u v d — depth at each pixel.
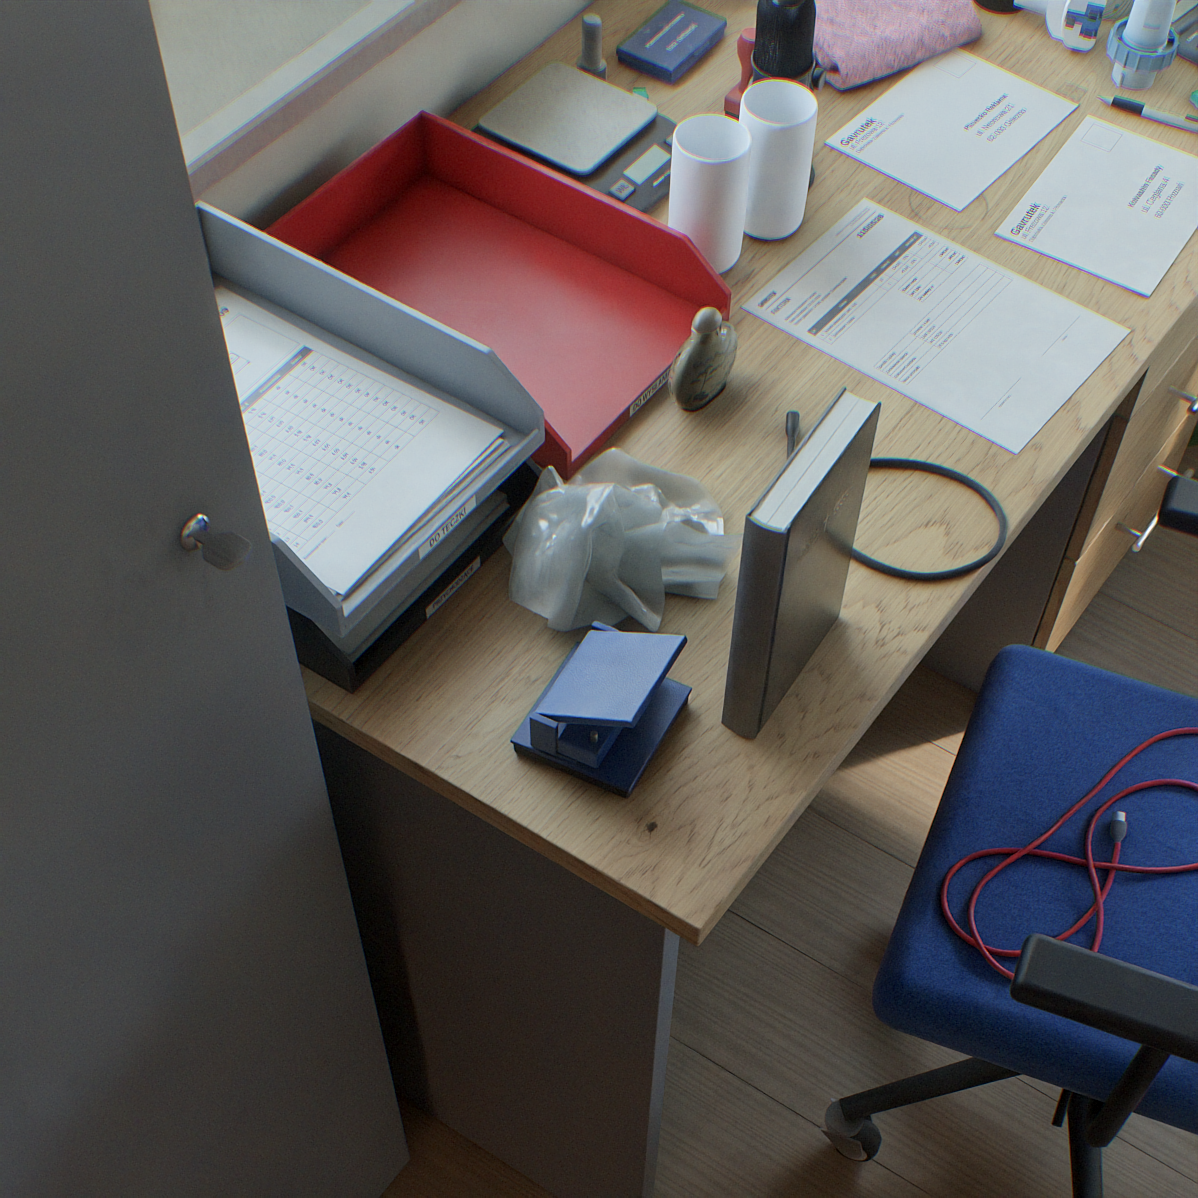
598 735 1.205
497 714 1.255
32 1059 1.073
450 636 1.290
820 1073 1.962
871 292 1.519
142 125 0.753
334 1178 1.654
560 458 1.363
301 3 1.442
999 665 1.676
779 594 1.126
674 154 1.428
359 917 1.579
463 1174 1.874
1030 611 2.095
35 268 0.742
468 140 1.501
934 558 1.359
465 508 1.256
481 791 1.219
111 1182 1.253
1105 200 1.604
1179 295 1.541
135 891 1.075
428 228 1.526
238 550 0.929
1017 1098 1.959
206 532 0.934
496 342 1.454
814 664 1.296
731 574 1.338
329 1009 1.433
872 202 1.584
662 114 1.637
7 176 0.704
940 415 1.444
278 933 1.277
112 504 0.866
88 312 0.783
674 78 1.660
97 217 0.758
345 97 1.481
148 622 0.943
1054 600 2.061
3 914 0.967
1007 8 1.749
